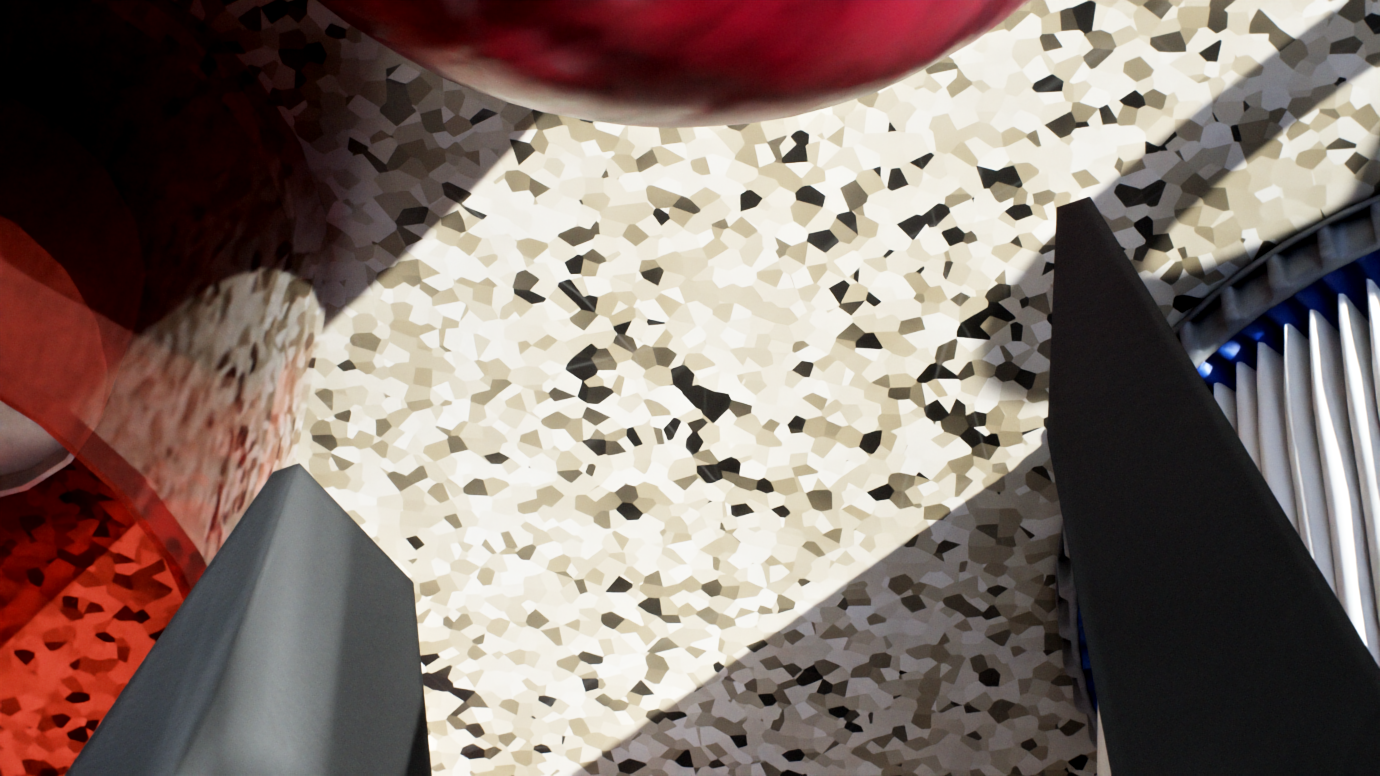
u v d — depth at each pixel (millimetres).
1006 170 255
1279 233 257
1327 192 254
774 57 171
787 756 305
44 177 246
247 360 276
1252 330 258
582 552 288
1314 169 253
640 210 261
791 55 171
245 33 252
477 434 279
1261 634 92
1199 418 102
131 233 256
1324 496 238
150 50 254
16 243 244
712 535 286
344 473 284
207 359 276
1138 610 95
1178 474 100
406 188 261
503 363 274
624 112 179
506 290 268
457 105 255
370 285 269
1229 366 262
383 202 262
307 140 259
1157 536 98
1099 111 251
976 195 257
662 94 175
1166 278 262
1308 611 91
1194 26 244
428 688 303
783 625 293
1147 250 260
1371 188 254
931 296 265
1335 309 257
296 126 258
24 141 247
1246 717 89
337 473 284
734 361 271
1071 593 280
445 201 262
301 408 279
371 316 271
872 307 266
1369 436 237
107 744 120
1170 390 104
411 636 136
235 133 259
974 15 176
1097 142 253
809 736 303
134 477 286
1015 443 275
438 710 305
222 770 119
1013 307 265
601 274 266
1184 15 244
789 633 294
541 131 256
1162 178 255
